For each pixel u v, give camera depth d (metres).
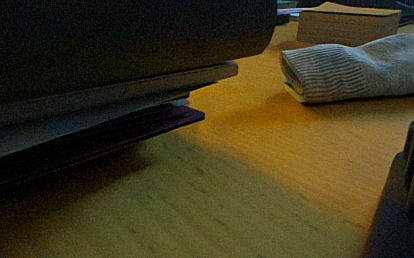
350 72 0.209
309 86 0.199
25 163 0.110
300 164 0.140
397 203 0.096
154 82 0.129
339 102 0.213
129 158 0.142
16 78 0.084
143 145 0.153
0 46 0.078
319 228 0.104
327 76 0.204
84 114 0.112
